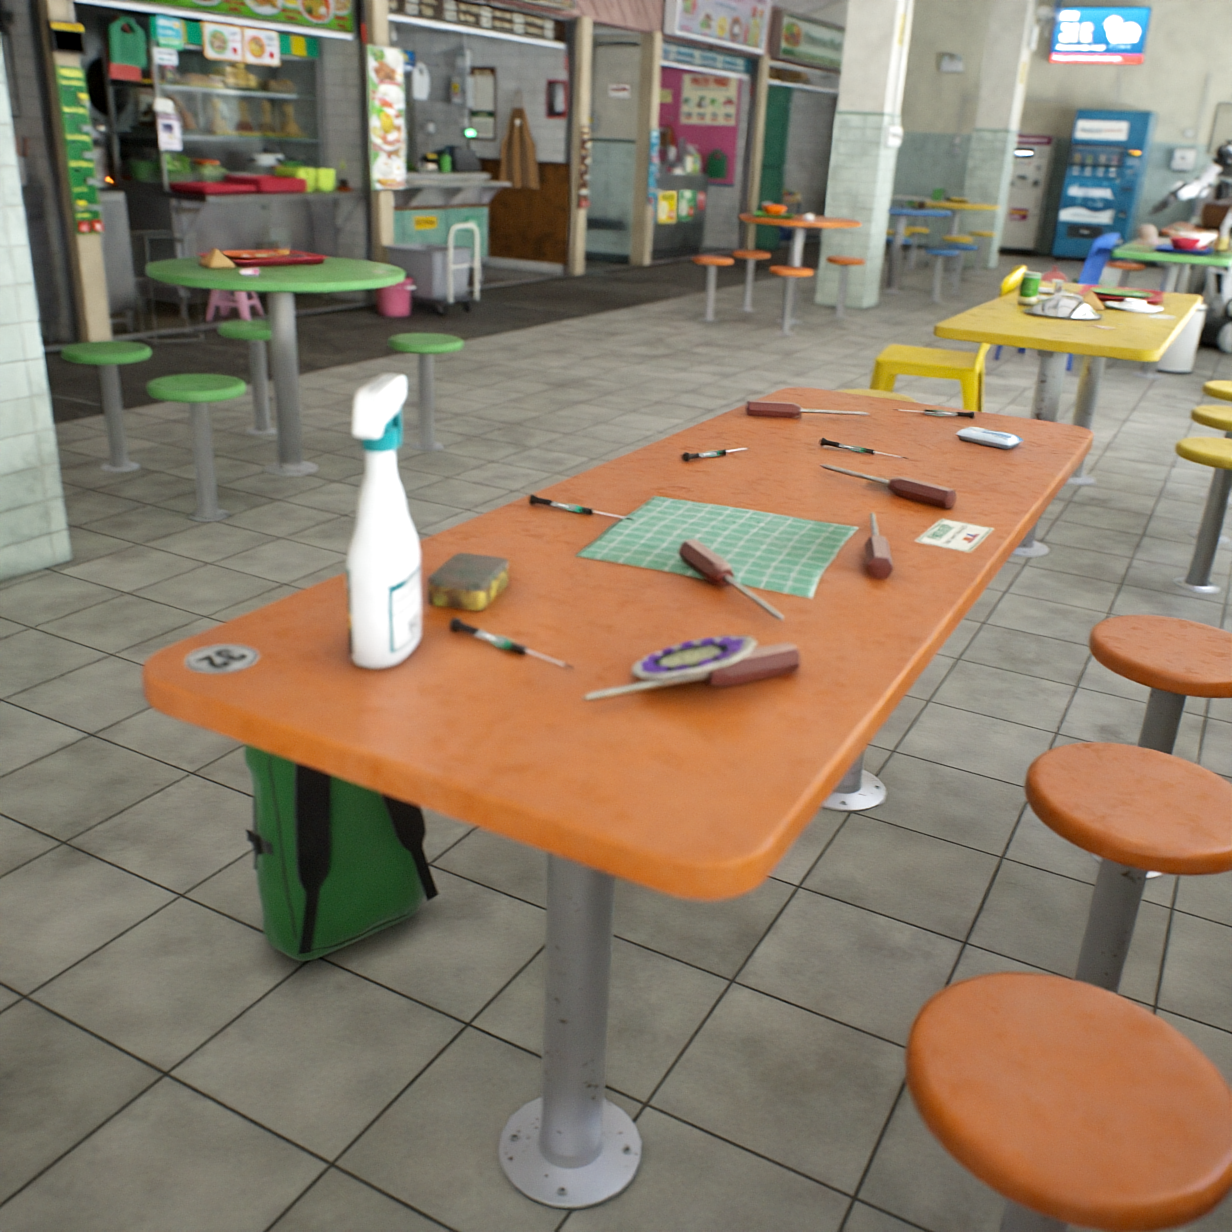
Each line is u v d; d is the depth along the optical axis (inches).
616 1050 67.46
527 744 39.78
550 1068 57.38
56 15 238.92
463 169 395.90
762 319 352.78
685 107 568.75
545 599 52.25
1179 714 82.77
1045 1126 40.68
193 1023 67.95
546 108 422.73
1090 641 83.15
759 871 34.64
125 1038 66.60
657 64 457.59
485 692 43.32
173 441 189.44
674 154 531.46
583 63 411.93
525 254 445.84
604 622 50.08
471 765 38.29
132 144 374.36
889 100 363.13
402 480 174.44
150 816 87.81
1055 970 75.87
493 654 46.50
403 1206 57.06
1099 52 586.99
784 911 80.42
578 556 57.66
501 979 72.67
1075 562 152.98
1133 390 270.49
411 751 38.97
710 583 55.09
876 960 76.00
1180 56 576.17
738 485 71.12
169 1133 60.52
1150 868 57.59
